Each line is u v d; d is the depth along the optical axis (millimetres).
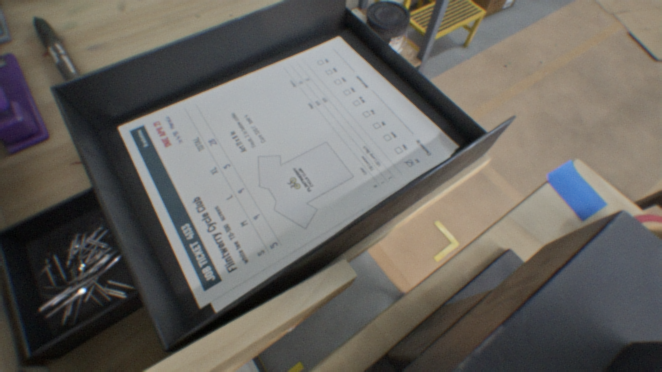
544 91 1743
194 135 323
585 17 2071
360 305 1186
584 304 150
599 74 1826
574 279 156
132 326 246
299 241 277
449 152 328
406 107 354
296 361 1093
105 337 241
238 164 310
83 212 279
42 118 332
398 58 363
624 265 160
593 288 154
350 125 338
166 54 304
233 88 355
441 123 349
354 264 1257
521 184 1461
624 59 1896
